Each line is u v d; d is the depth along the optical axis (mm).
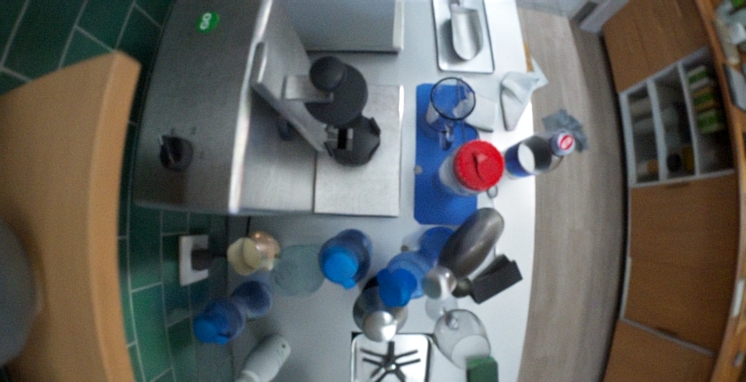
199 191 255
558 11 1640
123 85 110
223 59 269
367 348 604
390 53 648
